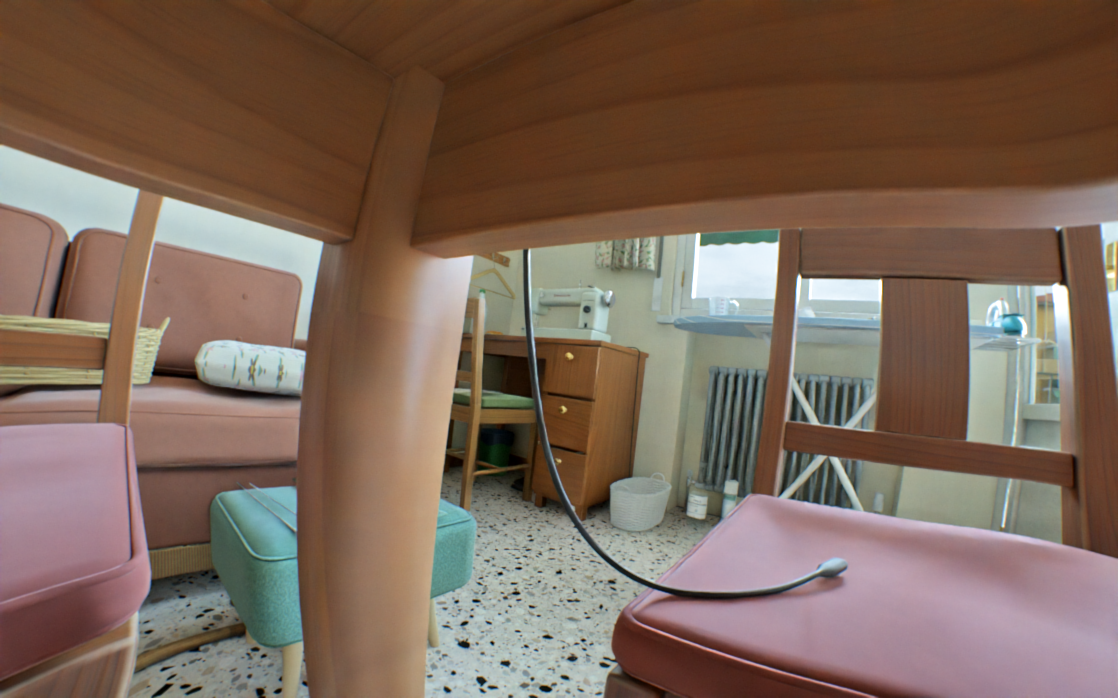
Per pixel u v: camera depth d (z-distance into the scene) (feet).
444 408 0.617
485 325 8.181
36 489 0.644
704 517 5.742
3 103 0.252
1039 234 1.286
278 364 2.973
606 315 6.599
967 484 4.189
